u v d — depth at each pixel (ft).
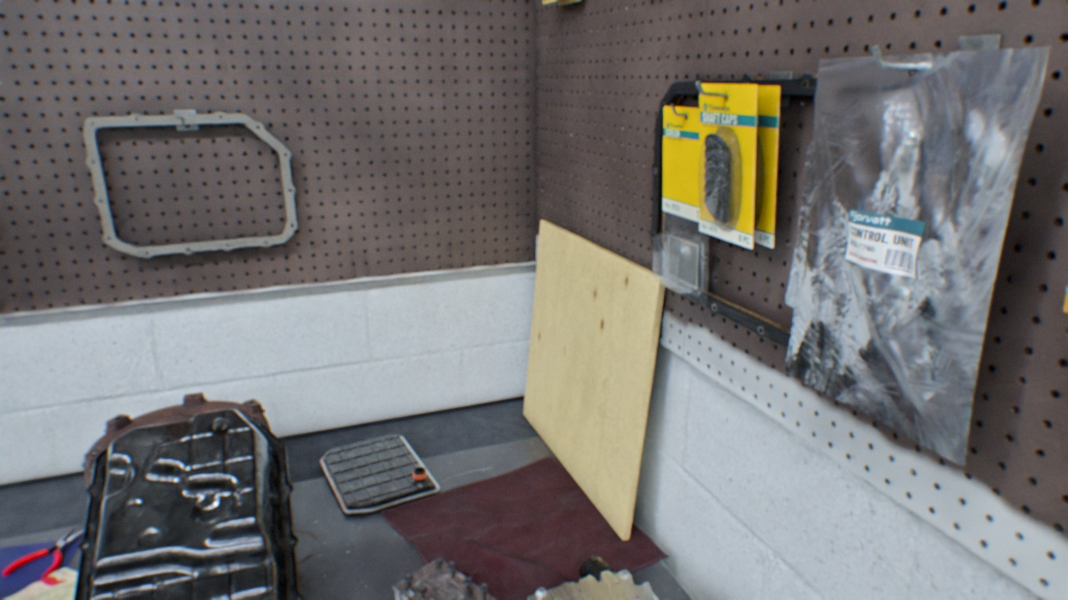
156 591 2.994
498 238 4.925
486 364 5.257
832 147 1.986
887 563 2.345
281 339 4.643
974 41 1.779
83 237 3.996
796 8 2.361
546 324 4.722
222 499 3.303
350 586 3.431
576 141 4.176
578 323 4.237
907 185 1.757
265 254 4.385
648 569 3.545
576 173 4.228
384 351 4.932
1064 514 1.709
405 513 3.995
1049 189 1.656
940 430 1.752
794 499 2.759
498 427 5.009
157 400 4.469
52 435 4.308
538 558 3.618
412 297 4.890
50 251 3.957
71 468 4.399
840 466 2.500
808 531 2.703
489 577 3.485
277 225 4.361
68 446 4.355
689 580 3.623
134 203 4.040
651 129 3.343
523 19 4.543
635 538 3.773
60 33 3.690
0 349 4.066
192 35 3.903
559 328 4.513
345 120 4.326
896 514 2.285
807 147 2.386
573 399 4.327
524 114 4.731
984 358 1.861
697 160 2.821
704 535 3.432
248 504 3.224
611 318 3.830
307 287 4.606
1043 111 1.650
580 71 4.014
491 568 3.545
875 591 2.410
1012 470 1.822
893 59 1.769
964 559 2.064
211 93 4.019
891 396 1.884
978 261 1.608
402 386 5.061
